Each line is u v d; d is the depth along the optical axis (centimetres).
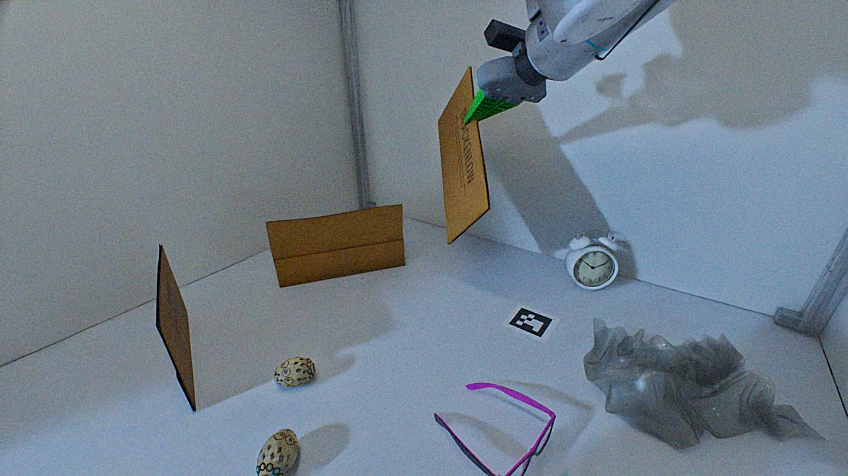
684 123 68.7
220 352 67.3
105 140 69.7
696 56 64.2
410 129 108.6
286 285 86.4
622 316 72.9
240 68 86.5
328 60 105.7
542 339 67.7
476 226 107.0
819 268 64.7
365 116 117.8
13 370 64.9
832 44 54.6
